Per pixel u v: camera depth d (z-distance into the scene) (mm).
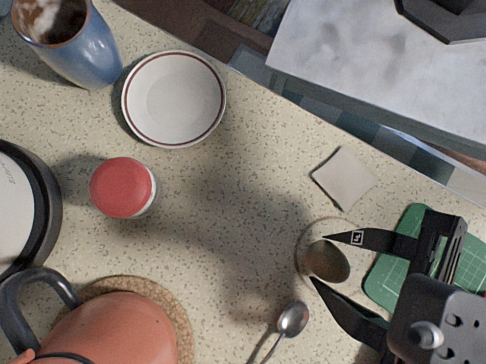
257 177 362
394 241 253
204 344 332
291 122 373
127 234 349
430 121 431
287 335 326
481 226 357
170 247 347
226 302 339
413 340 129
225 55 1349
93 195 293
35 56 380
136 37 387
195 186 359
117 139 366
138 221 351
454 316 149
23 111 369
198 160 364
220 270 344
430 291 153
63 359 204
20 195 302
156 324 292
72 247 345
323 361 331
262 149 367
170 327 314
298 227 353
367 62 444
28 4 299
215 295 340
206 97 370
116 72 360
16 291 234
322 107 1317
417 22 451
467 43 451
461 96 438
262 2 1389
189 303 338
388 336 164
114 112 371
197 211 354
